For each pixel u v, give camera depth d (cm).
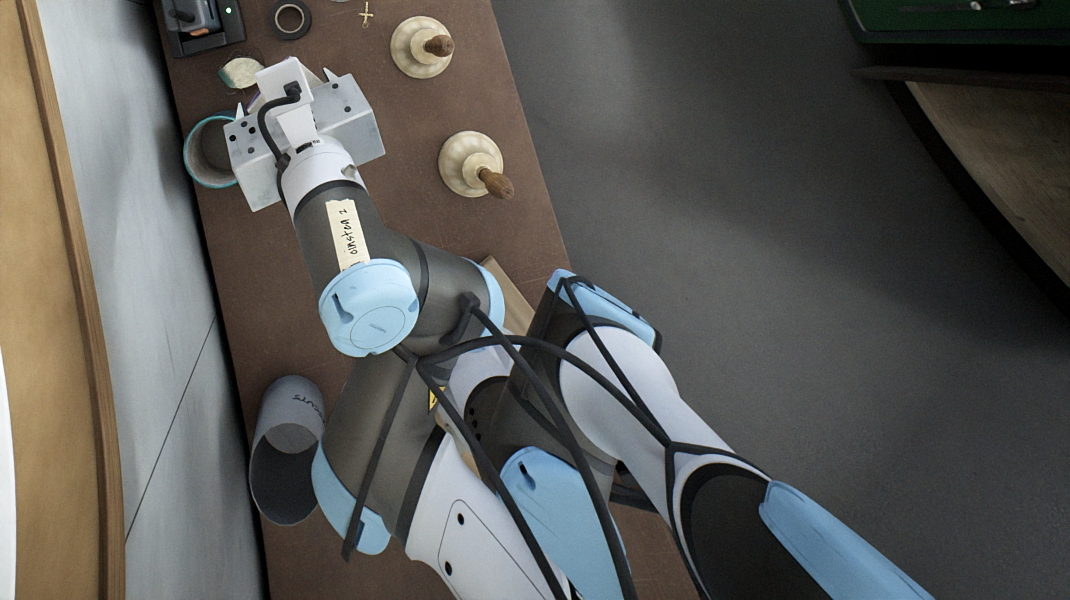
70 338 39.6
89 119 53.4
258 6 80.2
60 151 42.7
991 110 156.9
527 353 59.8
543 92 168.4
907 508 161.0
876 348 163.3
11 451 30.2
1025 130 156.6
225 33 75.9
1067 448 162.7
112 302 49.3
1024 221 154.9
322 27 79.9
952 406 162.7
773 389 162.1
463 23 80.0
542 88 168.5
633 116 167.8
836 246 165.2
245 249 77.3
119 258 52.6
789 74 169.1
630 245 164.7
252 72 77.7
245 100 79.0
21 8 43.0
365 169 78.2
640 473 45.8
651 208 165.6
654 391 48.3
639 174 166.4
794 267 164.6
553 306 58.5
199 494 59.9
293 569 74.3
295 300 76.7
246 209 77.7
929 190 166.7
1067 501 162.0
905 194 166.5
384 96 79.1
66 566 36.9
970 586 160.3
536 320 60.8
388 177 78.1
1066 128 156.7
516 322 75.1
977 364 163.6
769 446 161.1
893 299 164.3
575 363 43.0
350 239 40.6
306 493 68.5
